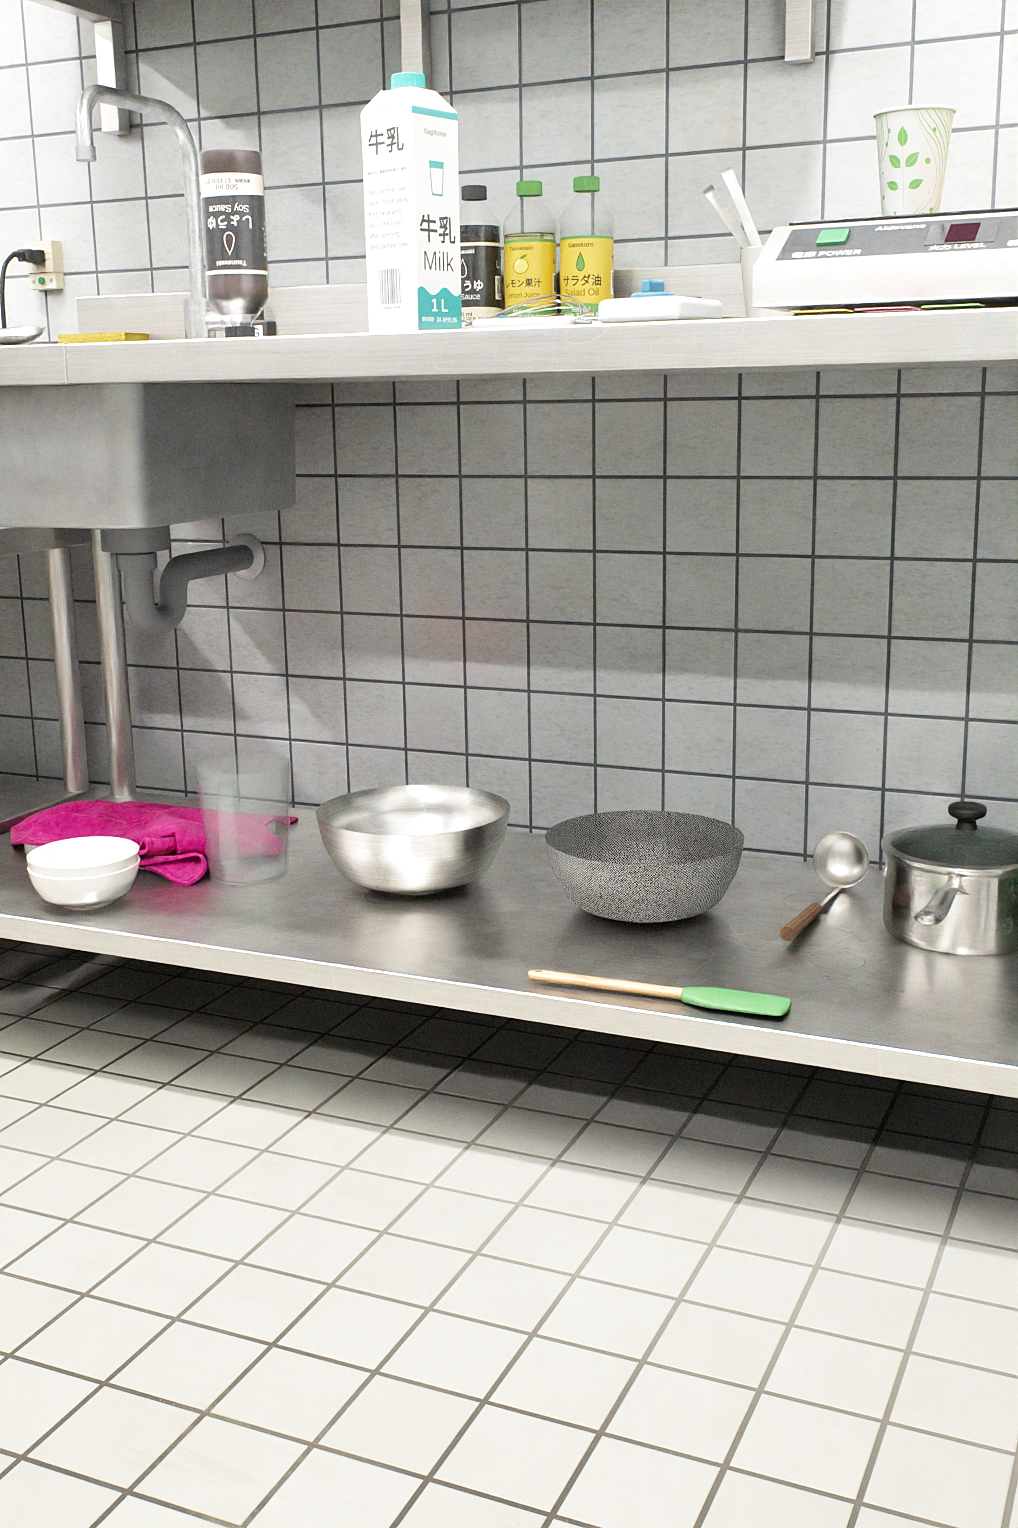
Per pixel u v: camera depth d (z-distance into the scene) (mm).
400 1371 1310
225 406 1894
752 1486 1166
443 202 1573
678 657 2069
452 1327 1370
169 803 2364
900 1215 1541
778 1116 1754
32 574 2486
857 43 1821
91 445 1758
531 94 1991
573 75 1964
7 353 1651
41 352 1633
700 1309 1390
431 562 2190
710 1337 1349
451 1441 1222
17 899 1922
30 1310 1409
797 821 2050
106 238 2297
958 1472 1177
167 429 1795
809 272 1413
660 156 1941
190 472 1843
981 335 1252
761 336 1324
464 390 2115
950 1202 1564
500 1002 1605
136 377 1591
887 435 1899
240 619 2342
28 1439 1235
